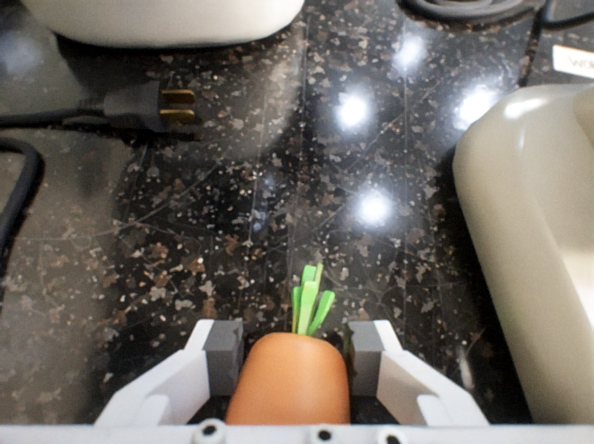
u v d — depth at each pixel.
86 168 0.152
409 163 0.169
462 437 0.058
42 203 0.143
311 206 0.154
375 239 0.150
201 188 0.153
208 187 0.154
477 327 0.137
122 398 0.073
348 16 0.215
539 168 0.129
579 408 0.099
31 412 0.112
